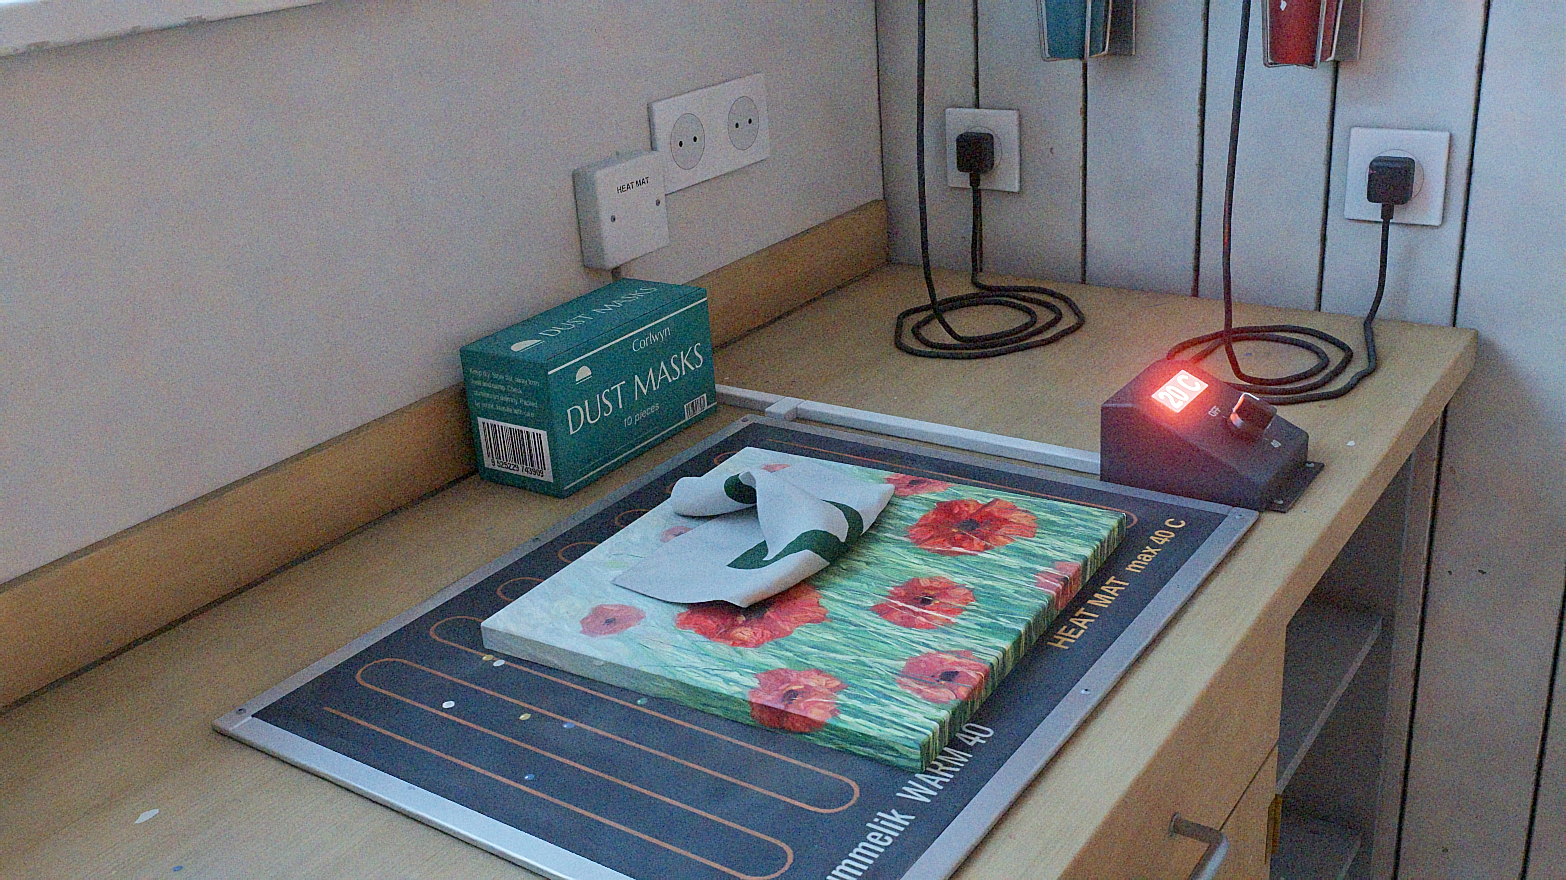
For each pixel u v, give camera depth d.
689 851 0.723
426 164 1.128
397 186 1.109
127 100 0.925
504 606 0.969
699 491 1.012
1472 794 1.518
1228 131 1.422
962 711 0.802
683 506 1.025
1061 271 1.576
